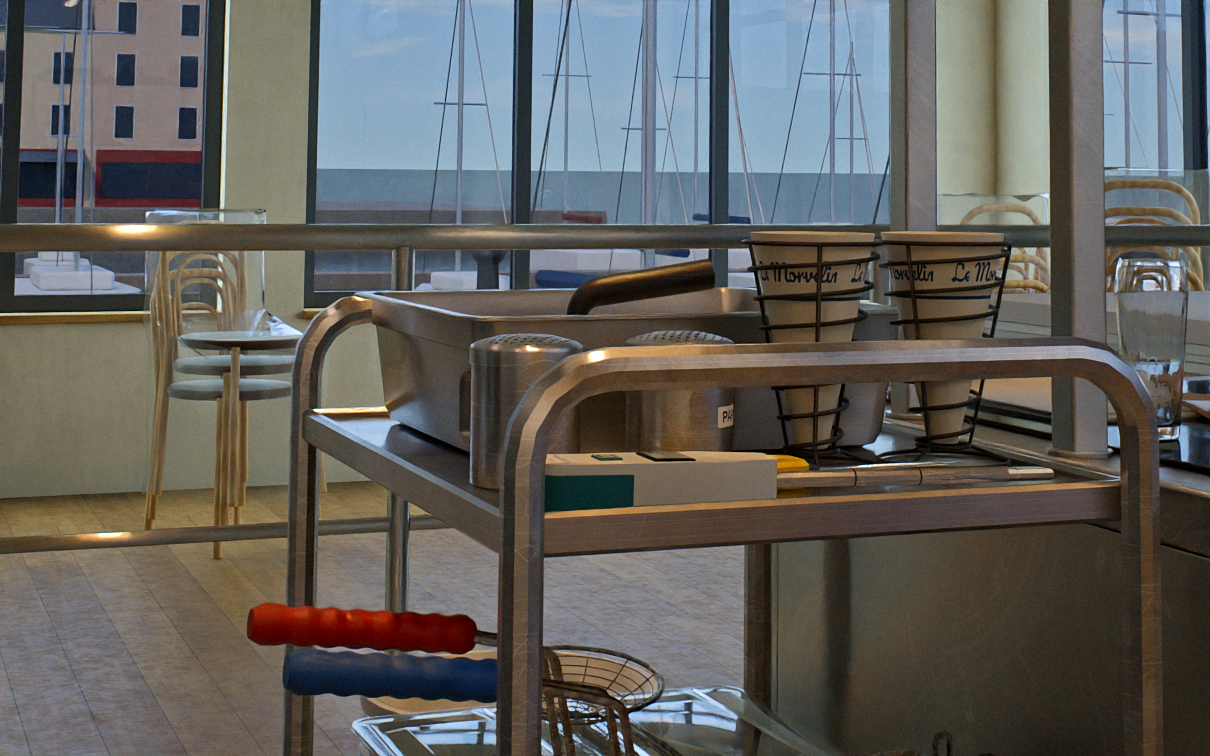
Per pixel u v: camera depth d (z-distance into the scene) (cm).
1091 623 135.6
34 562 570.1
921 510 119.9
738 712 414.9
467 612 509.0
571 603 521.0
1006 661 145.2
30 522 636.3
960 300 135.2
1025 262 603.6
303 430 159.7
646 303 169.1
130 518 645.5
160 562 571.8
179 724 401.9
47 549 296.0
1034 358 121.0
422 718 176.4
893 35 167.2
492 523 112.4
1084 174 142.3
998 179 839.1
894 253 136.9
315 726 401.3
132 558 577.4
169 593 529.0
